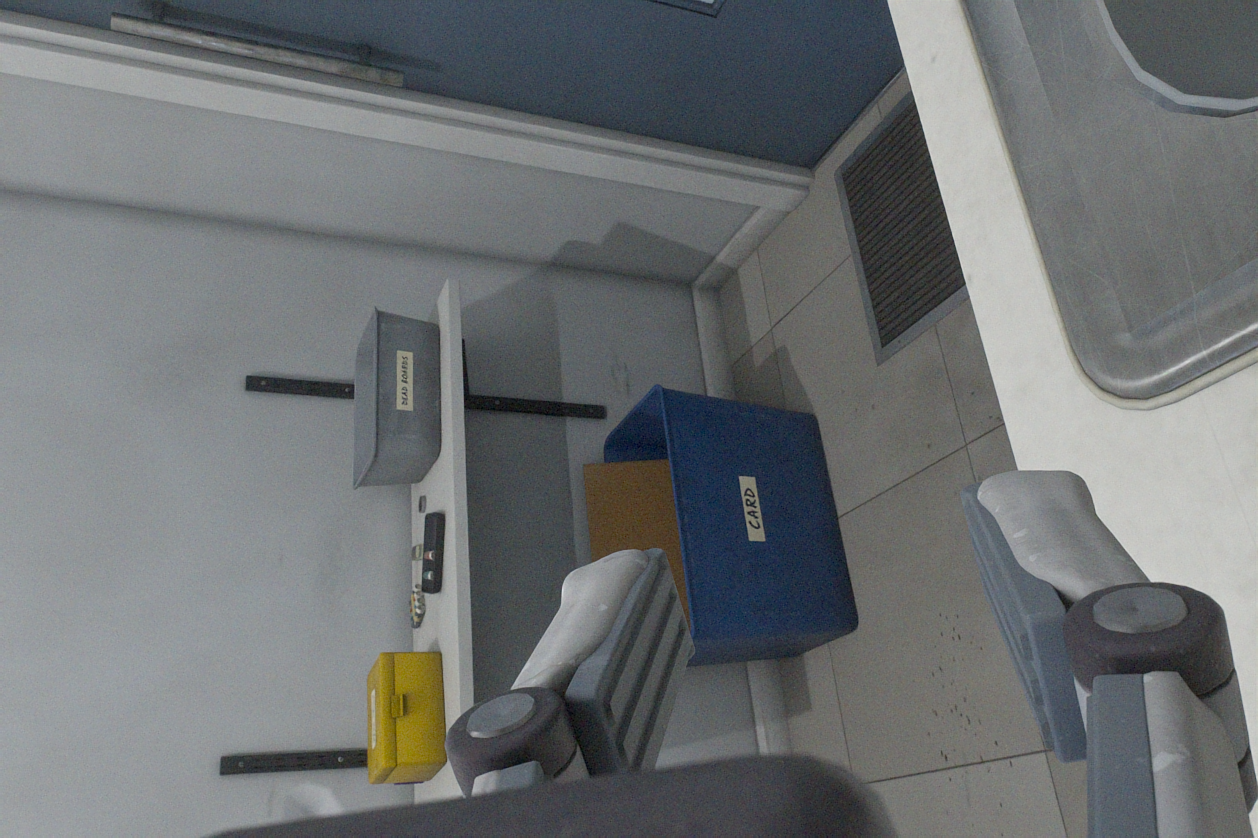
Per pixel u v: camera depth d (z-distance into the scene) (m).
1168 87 0.245
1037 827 1.390
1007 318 0.286
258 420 1.832
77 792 1.490
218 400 1.820
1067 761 0.091
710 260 2.273
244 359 1.871
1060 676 0.089
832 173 1.979
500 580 1.877
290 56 1.560
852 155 1.913
